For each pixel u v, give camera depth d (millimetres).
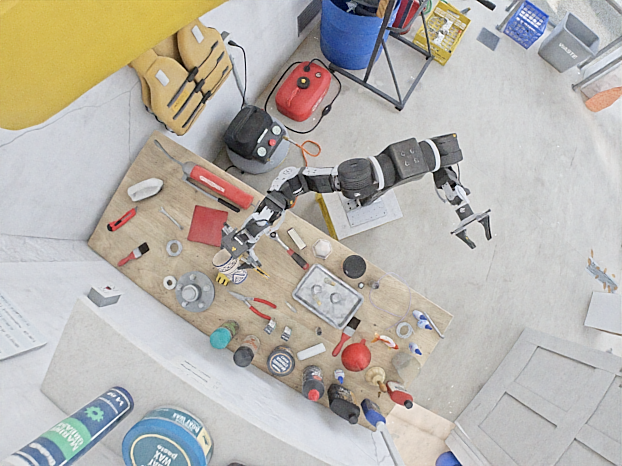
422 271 2072
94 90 854
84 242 1246
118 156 1174
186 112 1280
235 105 1887
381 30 1489
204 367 956
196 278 1164
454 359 2046
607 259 2073
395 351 1201
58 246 1022
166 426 377
